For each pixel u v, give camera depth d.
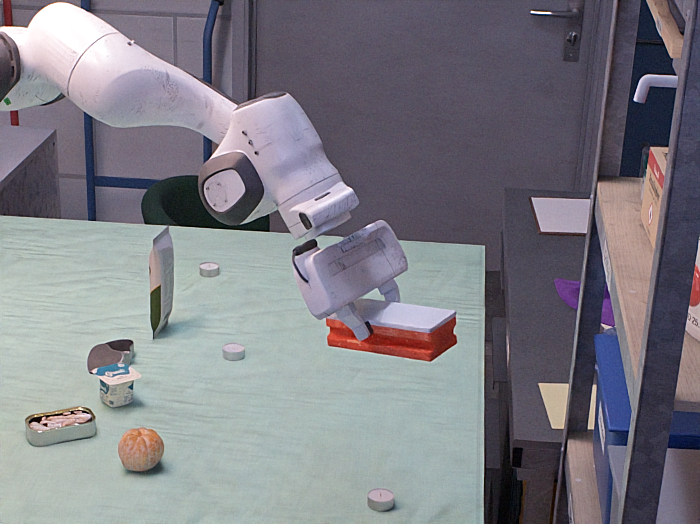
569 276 2.996
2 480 2.242
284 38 4.487
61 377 2.547
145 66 1.989
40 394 2.490
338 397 2.513
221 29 4.406
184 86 2.022
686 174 1.409
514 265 3.039
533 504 2.446
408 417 2.457
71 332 2.706
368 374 2.592
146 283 2.913
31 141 3.788
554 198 3.387
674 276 1.456
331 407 2.480
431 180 4.643
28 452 2.319
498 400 3.632
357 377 2.581
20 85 2.046
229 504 2.201
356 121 4.581
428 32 4.440
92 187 4.426
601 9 4.290
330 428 2.416
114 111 1.996
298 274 1.840
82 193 4.675
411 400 2.511
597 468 2.162
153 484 2.245
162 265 2.628
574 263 3.058
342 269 1.880
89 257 3.021
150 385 2.531
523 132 4.549
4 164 3.627
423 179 4.644
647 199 1.938
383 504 2.190
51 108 4.561
